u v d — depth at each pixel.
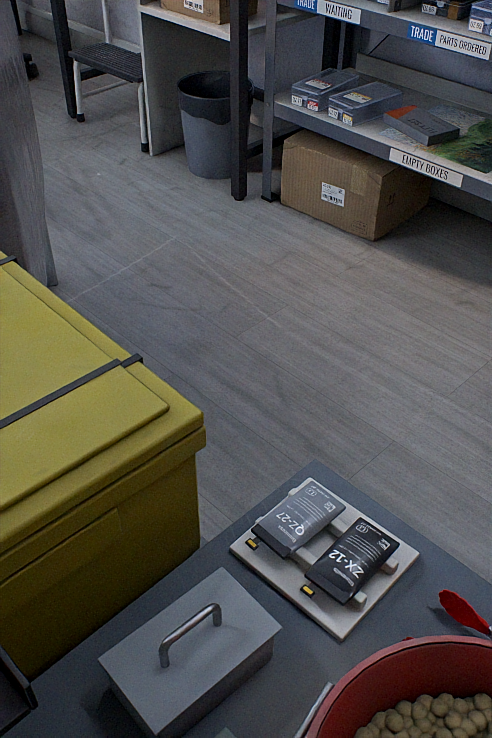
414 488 1.325
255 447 1.400
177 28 2.192
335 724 0.364
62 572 0.535
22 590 0.513
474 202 2.065
